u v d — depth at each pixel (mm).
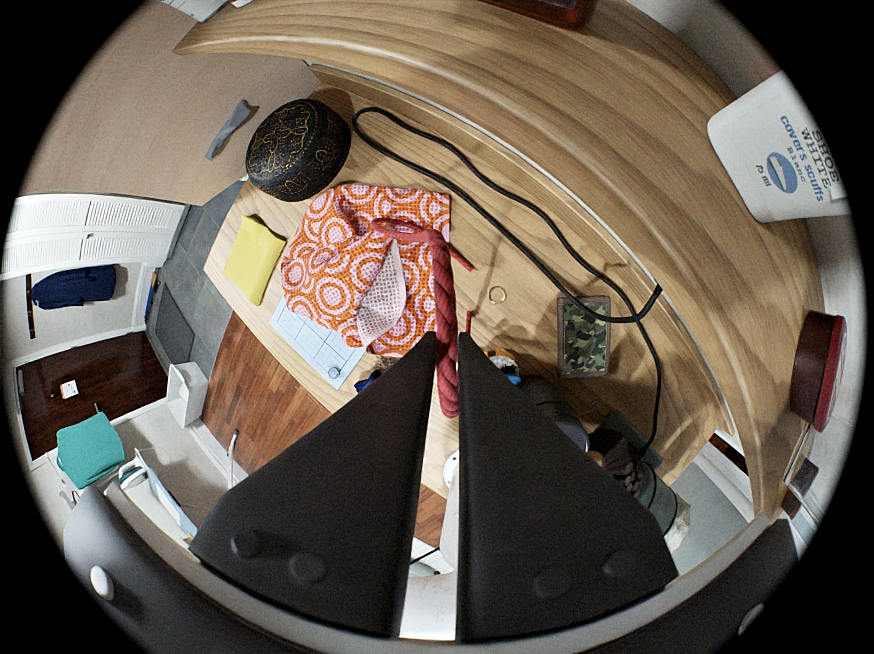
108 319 1248
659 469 381
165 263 1607
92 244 654
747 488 434
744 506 384
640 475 224
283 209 422
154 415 1365
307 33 54
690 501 841
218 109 257
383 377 67
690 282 52
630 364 370
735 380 53
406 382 64
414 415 52
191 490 1218
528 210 364
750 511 324
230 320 1519
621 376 375
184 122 215
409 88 70
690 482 941
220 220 1432
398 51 53
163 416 1446
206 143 292
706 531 572
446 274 95
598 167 52
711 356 64
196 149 281
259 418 1597
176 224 1407
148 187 234
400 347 414
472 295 396
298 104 303
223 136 308
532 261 367
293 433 1558
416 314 406
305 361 456
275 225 429
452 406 105
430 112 306
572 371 369
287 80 325
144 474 830
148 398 1406
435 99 70
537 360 394
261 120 362
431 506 1482
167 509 870
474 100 58
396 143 376
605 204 61
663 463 378
